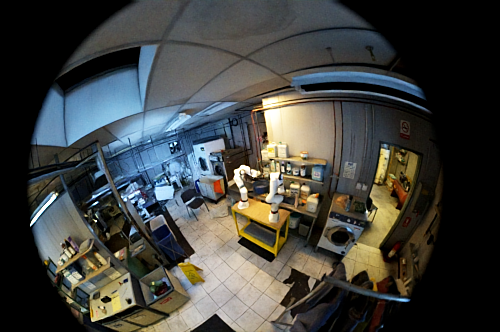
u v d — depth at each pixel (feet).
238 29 0.878
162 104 3.655
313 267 4.947
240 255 7.016
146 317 2.312
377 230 4.545
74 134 1.463
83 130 1.776
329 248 4.816
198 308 3.967
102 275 2.261
